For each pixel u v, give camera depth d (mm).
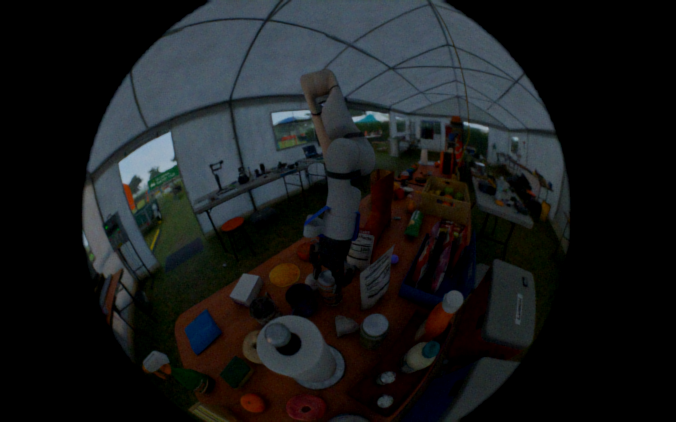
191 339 300
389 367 252
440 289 417
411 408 238
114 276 421
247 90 1943
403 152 7030
